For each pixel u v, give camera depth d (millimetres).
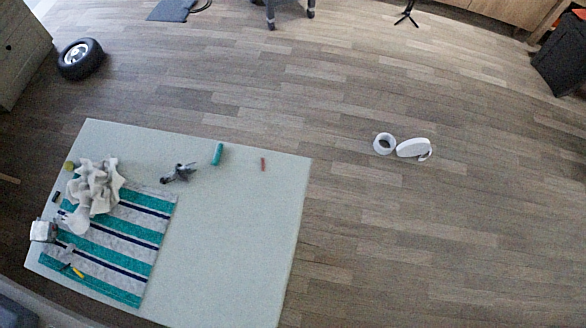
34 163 1370
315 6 1799
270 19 1615
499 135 1441
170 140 622
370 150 1396
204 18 1759
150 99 1512
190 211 563
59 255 519
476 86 1566
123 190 574
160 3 1837
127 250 528
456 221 1264
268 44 1657
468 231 1246
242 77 1561
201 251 534
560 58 1430
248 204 569
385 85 1547
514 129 1459
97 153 611
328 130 1436
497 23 1815
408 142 1260
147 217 553
